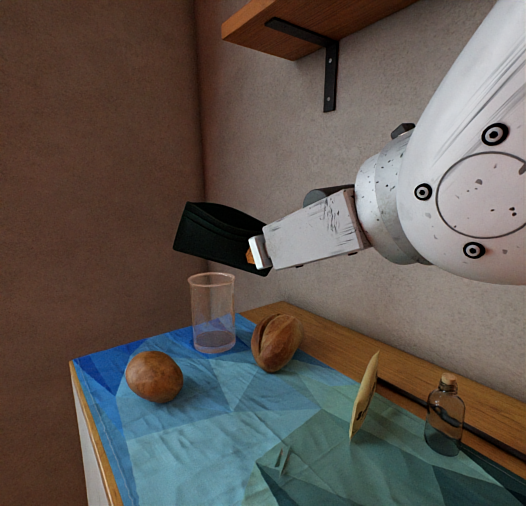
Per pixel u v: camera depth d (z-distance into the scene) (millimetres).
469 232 94
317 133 757
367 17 589
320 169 766
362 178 180
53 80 919
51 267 992
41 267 977
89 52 957
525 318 493
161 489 364
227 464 393
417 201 105
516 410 491
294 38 661
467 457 406
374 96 631
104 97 997
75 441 1132
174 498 353
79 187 999
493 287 518
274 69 842
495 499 357
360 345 682
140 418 472
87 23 945
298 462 396
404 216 114
